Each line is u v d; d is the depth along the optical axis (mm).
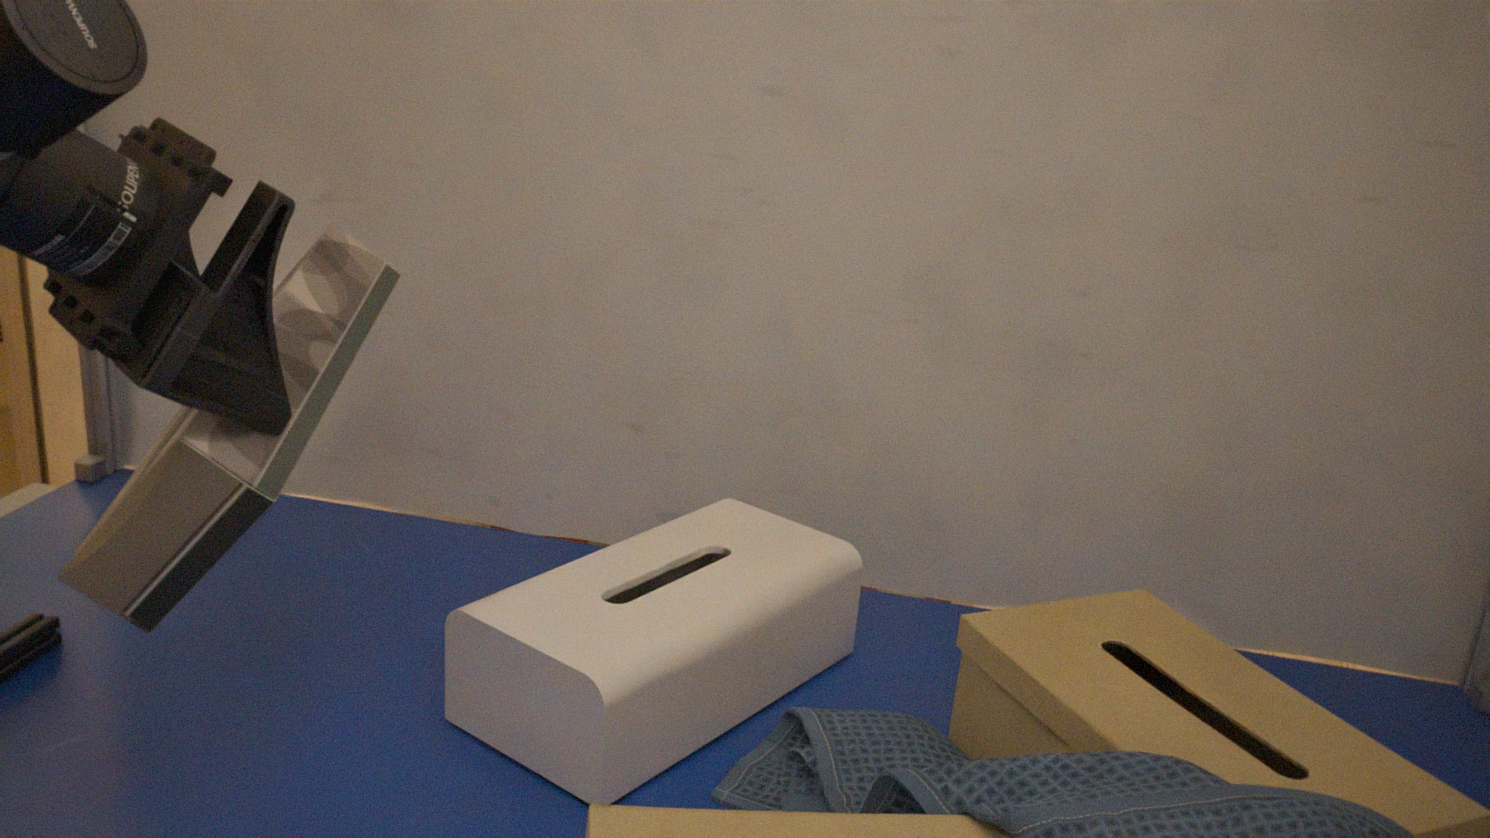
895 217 947
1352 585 962
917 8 900
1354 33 845
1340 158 870
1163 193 900
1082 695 715
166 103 1040
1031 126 904
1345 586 963
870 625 979
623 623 776
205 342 569
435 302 1043
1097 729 682
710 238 975
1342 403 922
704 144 954
